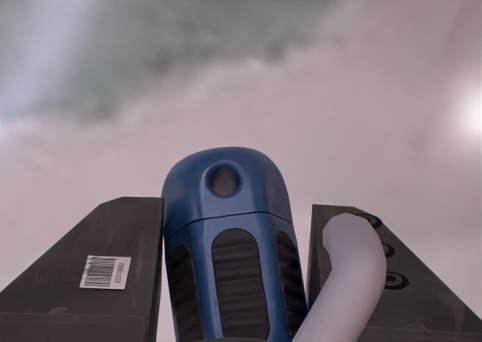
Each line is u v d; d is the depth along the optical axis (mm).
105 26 482
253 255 336
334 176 482
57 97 478
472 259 482
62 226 473
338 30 488
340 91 486
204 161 343
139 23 483
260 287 334
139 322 279
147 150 478
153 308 312
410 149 485
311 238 345
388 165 484
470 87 490
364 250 185
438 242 482
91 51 481
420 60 489
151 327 305
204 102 482
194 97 482
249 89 483
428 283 314
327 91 485
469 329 296
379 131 485
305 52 486
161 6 484
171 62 482
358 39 488
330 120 484
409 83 488
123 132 478
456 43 491
